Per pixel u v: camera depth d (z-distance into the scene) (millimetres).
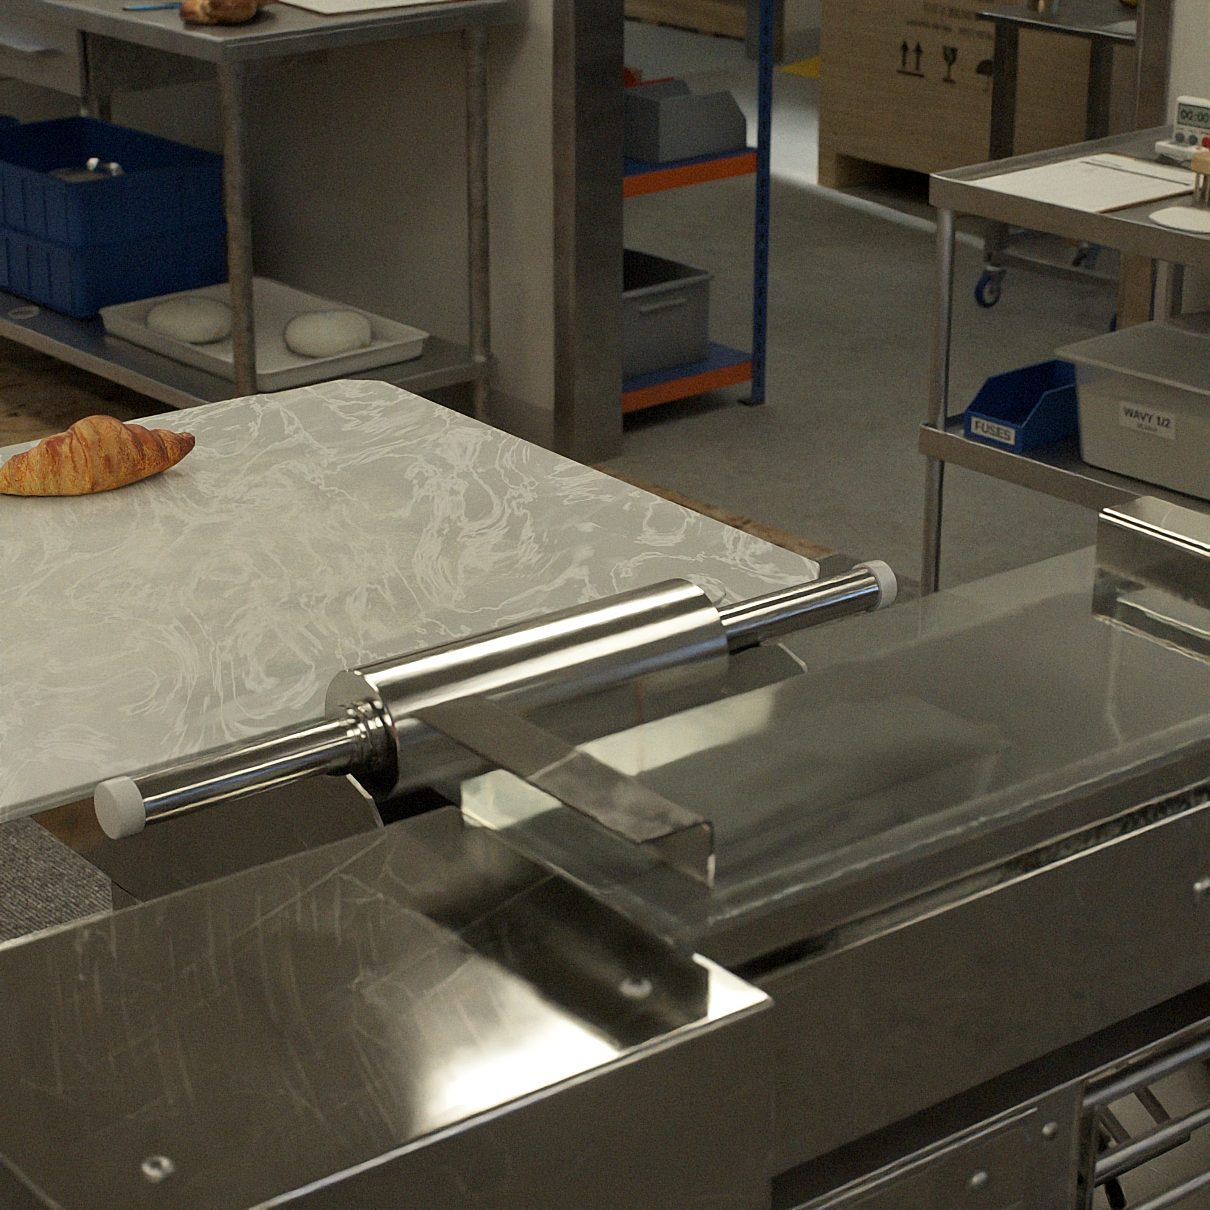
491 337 5483
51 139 6086
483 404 5389
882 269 6793
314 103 5751
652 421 5651
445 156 5457
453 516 1745
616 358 5355
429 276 5590
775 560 1682
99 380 5911
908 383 5903
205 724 1445
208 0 4822
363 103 5621
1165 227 3514
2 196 5729
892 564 4886
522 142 5266
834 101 7522
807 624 1570
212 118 6055
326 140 5750
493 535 1713
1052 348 6155
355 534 1714
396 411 1959
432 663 1412
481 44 5134
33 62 5151
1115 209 3593
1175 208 3594
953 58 7162
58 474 1768
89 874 3767
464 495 1783
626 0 10110
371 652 1537
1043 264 6327
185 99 6120
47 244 5613
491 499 1776
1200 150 3868
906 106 7326
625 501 1782
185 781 1339
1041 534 5032
